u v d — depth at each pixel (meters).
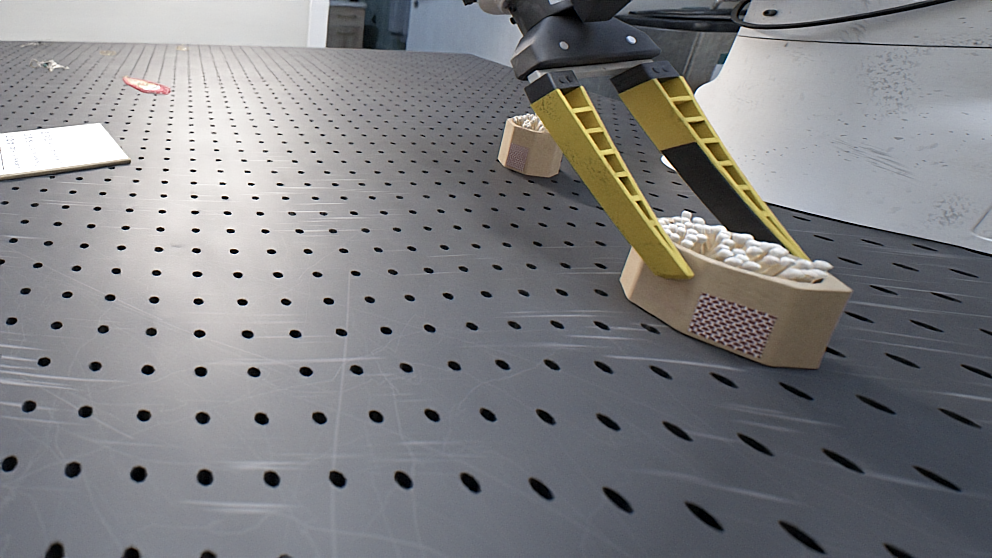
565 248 0.285
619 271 0.261
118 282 0.263
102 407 0.178
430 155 0.454
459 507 0.140
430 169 0.420
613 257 0.275
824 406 0.188
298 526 0.135
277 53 1.016
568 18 0.277
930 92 0.315
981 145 0.306
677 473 0.156
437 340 0.212
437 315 0.230
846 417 0.185
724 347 0.208
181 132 0.518
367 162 0.443
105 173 0.410
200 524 0.135
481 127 0.540
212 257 0.290
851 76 0.330
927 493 0.163
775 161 0.354
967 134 0.309
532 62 0.268
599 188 0.239
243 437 0.165
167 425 0.171
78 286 0.258
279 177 0.407
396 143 0.488
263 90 0.703
